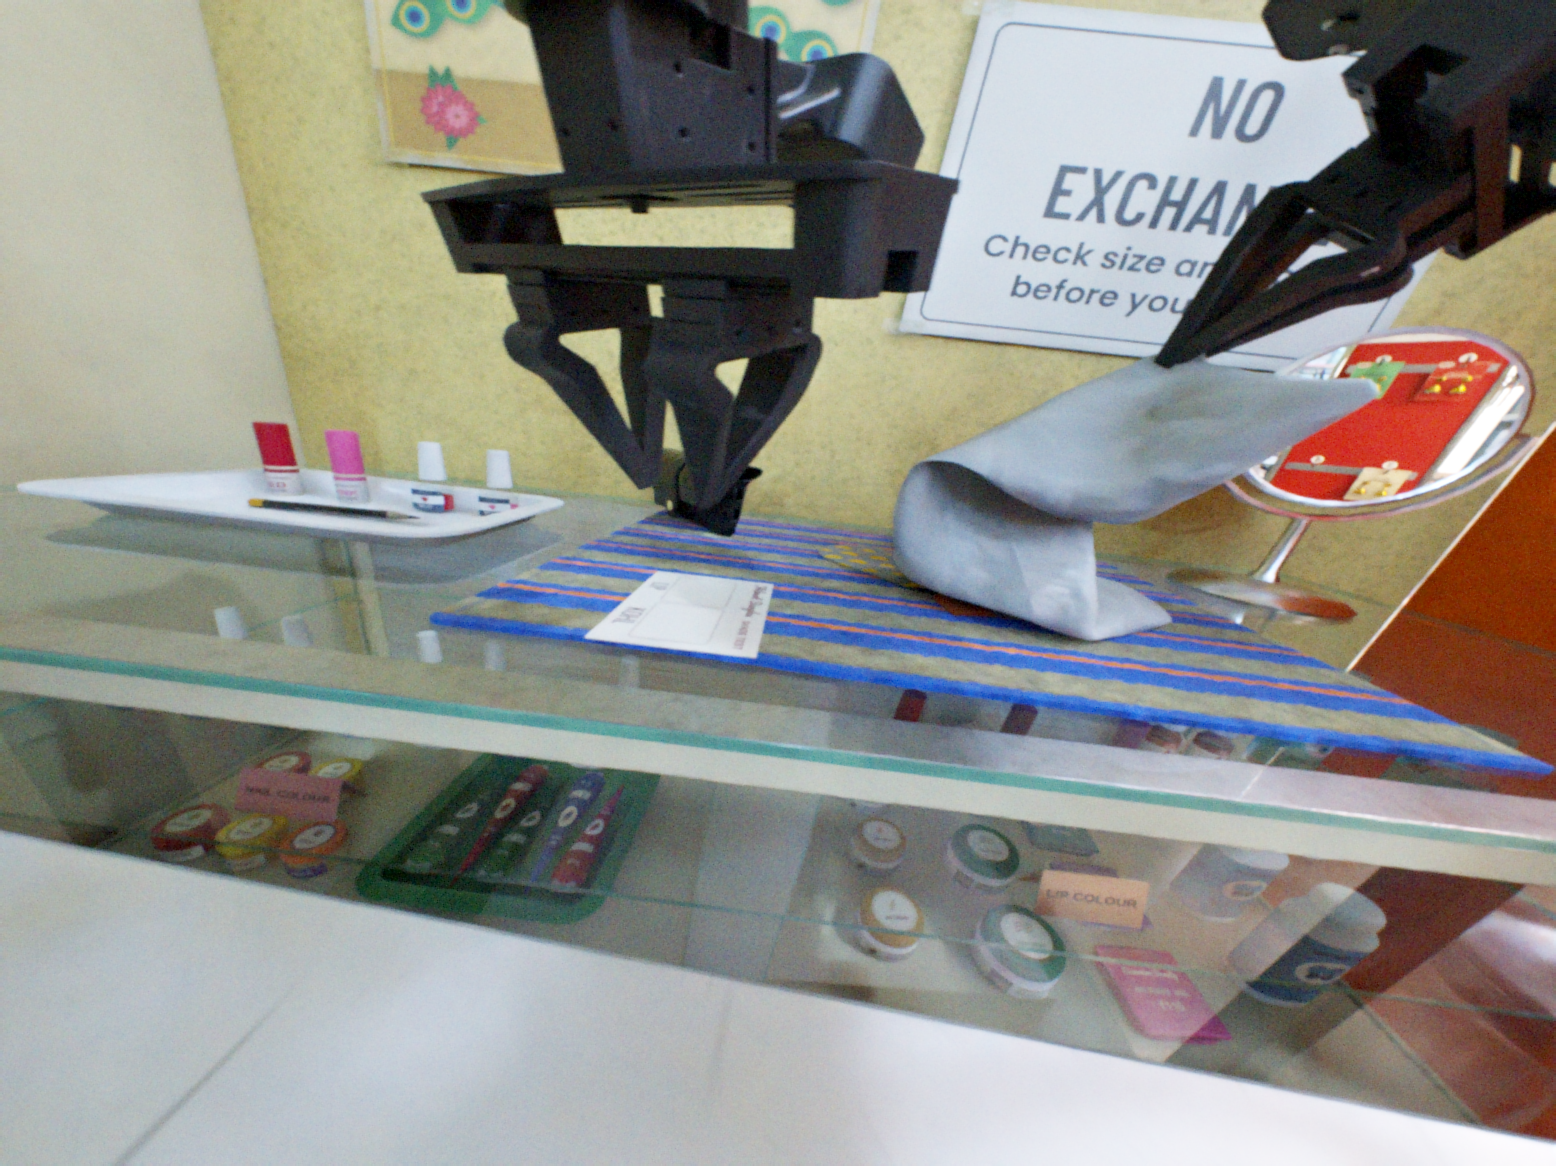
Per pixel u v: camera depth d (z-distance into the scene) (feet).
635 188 0.332
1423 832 0.493
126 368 1.396
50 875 0.371
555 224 0.541
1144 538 1.850
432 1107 0.272
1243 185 1.386
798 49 1.329
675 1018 0.325
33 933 0.333
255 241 1.630
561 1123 0.272
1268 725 0.634
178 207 1.433
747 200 0.415
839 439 1.773
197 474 1.193
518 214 0.510
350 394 1.823
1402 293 1.465
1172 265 1.475
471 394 1.794
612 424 0.578
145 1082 0.270
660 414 0.624
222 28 1.406
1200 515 1.800
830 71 0.454
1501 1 0.383
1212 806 0.498
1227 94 1.309
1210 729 0.628
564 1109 0.277
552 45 0.332
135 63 1.294
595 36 0.313
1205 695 0.702
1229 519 1.799
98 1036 0.286
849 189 0.273
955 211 1.455
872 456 1.790
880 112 0.465
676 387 0.408
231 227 1.564
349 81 1.437
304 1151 0.252
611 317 0.523
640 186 0.320
